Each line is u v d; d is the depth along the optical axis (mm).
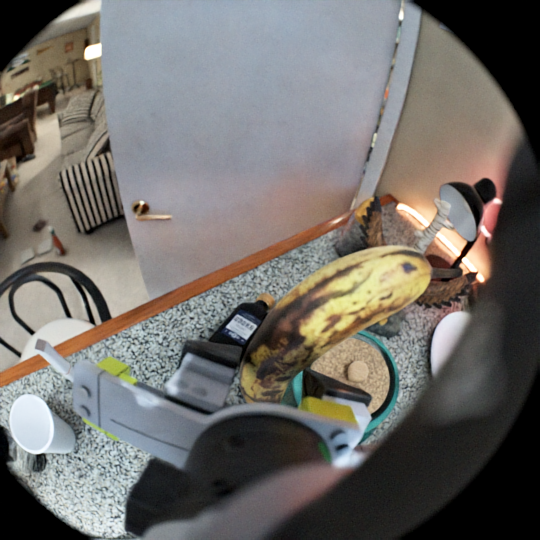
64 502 242
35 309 1595
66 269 631
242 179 882
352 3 439
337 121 744
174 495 54
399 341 493
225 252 1122
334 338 132
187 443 91
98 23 3504
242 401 413
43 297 1668
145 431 93
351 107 706
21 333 1454
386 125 713
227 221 1006
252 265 590
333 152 828
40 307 1612
